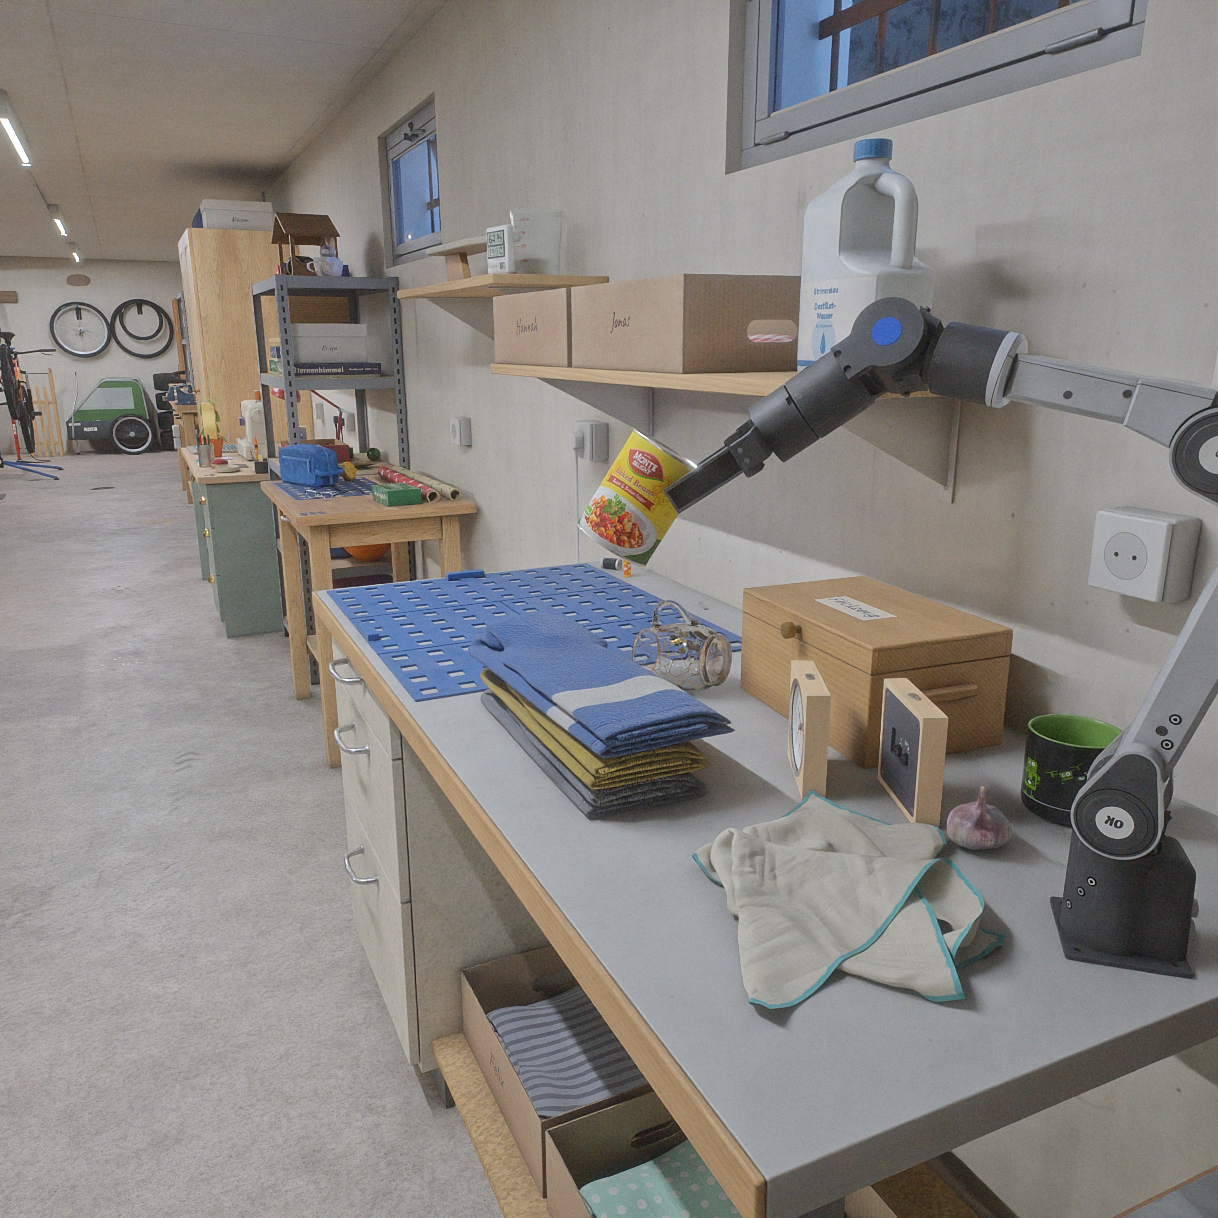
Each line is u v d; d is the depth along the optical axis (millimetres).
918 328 786
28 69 3705
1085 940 815
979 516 1296
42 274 12054
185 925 2379
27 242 10200
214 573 4669
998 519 1268
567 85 2270
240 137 4897
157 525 7530
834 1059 695
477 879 1725
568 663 1216
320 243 4282
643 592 1955
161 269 12560
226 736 3507
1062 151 1128
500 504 3030
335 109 4302
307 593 3933
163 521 7696
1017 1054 700
